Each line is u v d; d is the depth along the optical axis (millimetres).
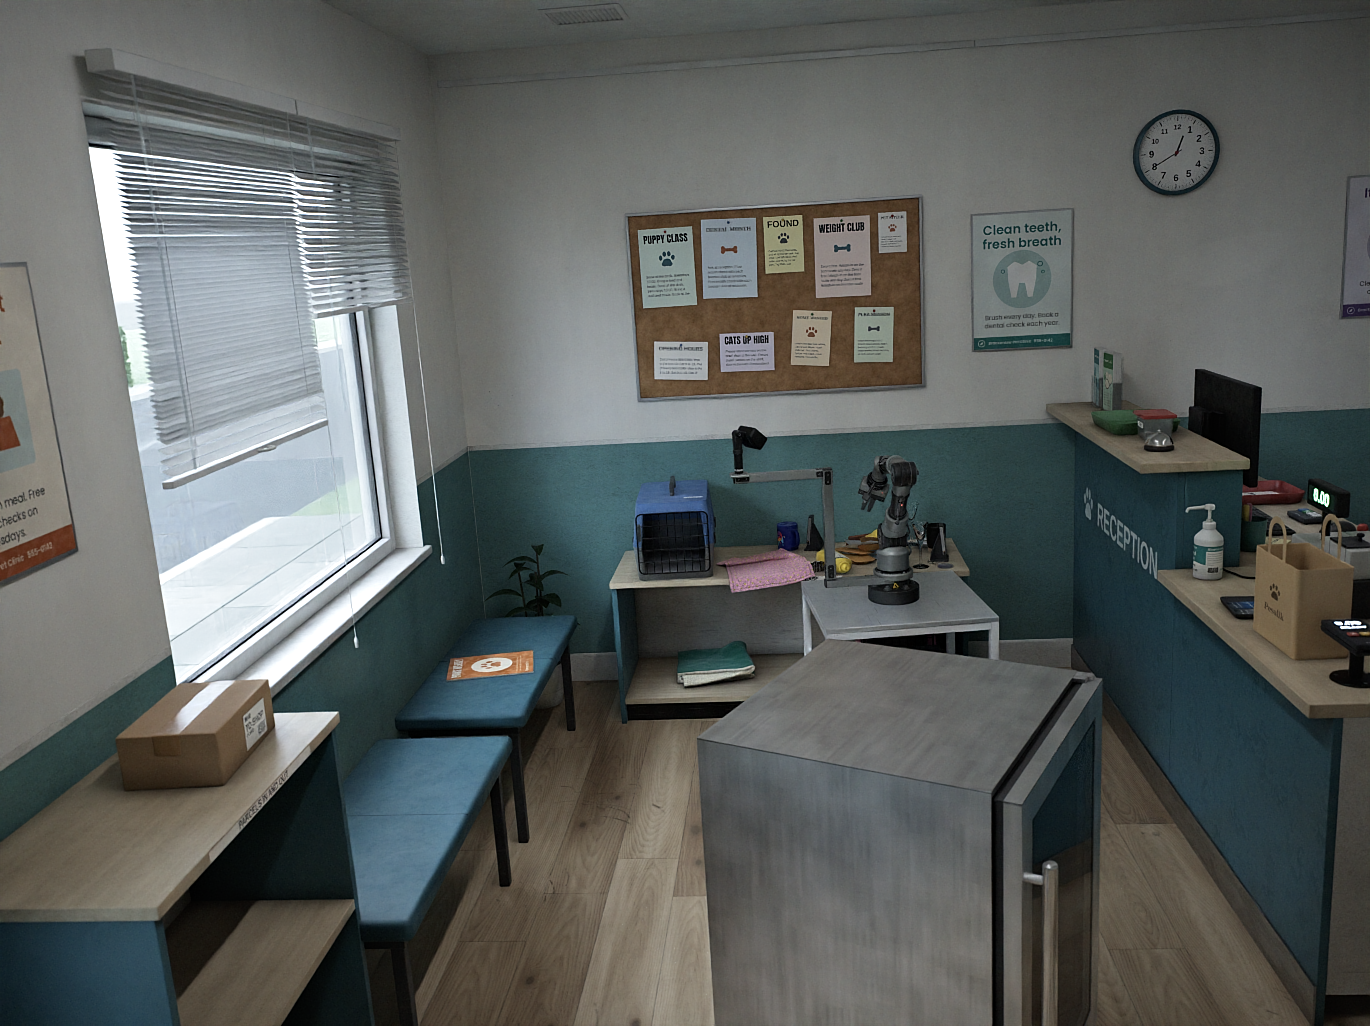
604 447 4755
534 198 4559
